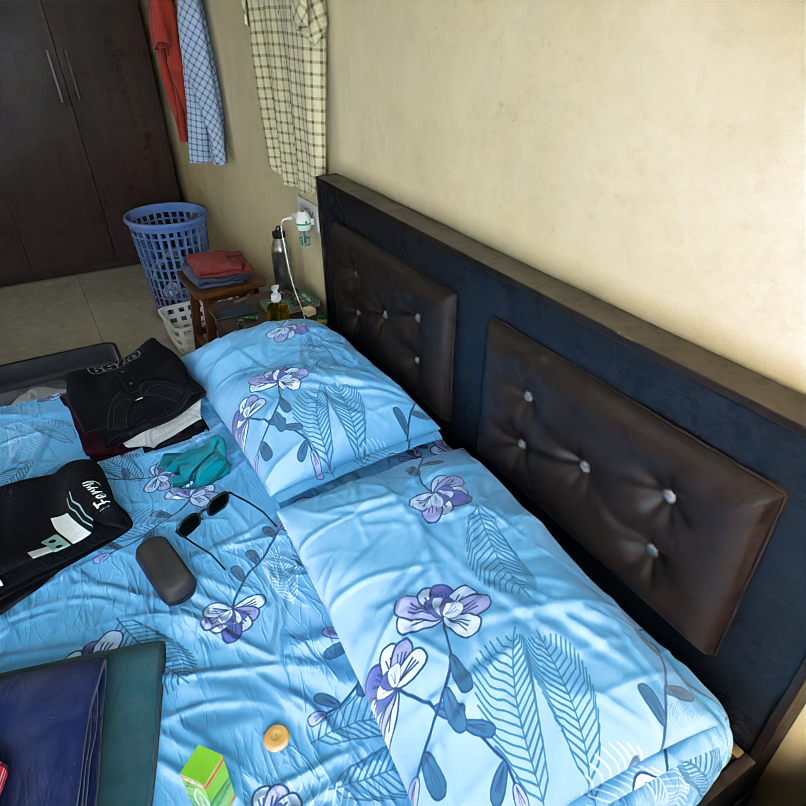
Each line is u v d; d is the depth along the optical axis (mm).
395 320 1561
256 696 953
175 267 3020
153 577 1099
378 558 1024
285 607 1092
